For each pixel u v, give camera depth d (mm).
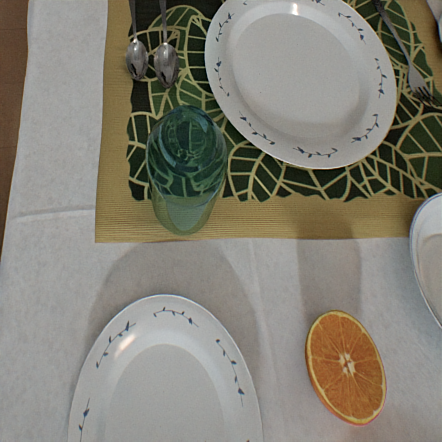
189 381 444
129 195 541
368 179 564
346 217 538
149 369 448
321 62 651
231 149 578
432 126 608
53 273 496
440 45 681
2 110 1502
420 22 704
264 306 486
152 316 463
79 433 412
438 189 561
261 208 539
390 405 448
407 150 587
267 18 692
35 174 555
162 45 647
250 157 573
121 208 533
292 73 639
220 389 439
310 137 585
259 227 527
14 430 426
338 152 562
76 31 677
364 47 654
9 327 468
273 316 481
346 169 570
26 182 549
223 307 484
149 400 435
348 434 434
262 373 455
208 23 691
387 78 622
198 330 458
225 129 593
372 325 482
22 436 424
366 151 561
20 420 430
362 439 433
